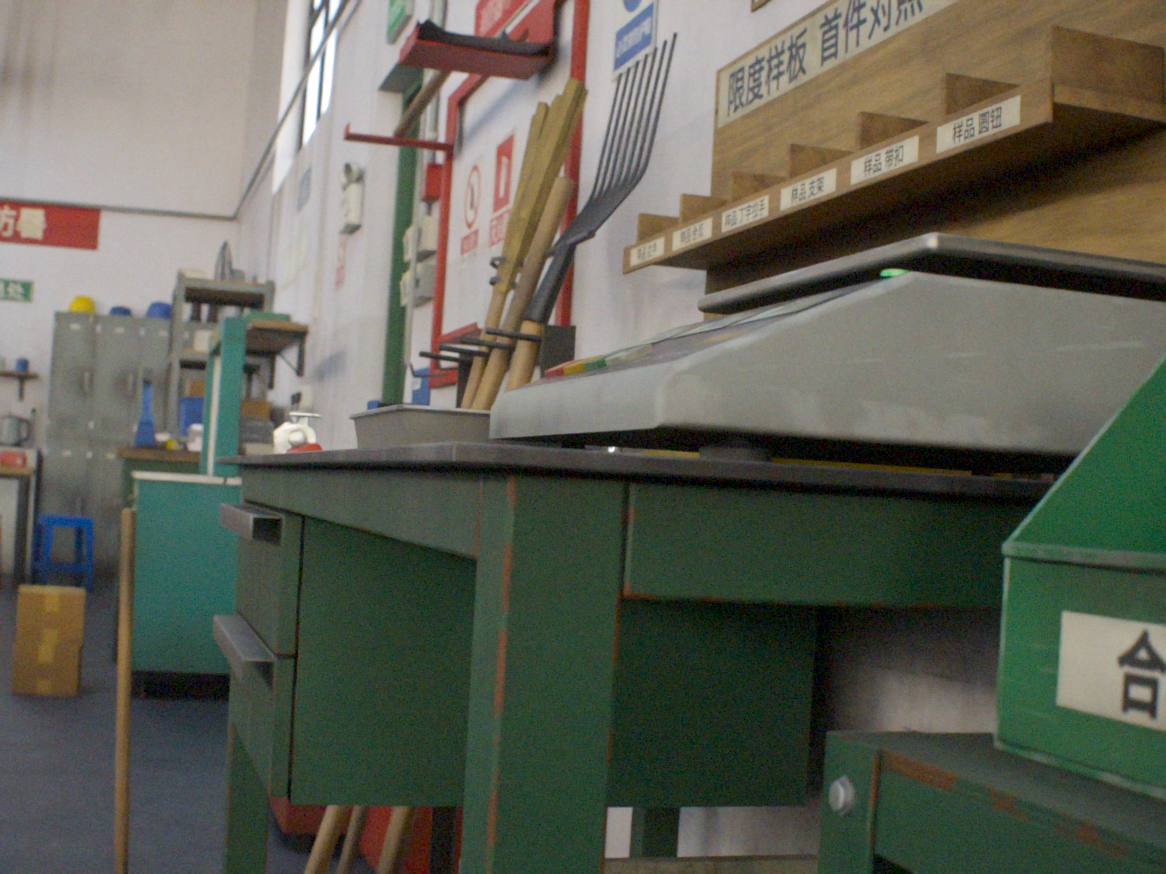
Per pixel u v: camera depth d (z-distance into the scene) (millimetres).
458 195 3886
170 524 5291
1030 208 1359
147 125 11284
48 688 5191
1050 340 705
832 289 830
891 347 682
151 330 10830
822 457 917
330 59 8038
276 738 1423
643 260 2005
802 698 1566
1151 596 481
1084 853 434
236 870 1858
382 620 1450
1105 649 502
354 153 5766
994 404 696
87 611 8235
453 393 3780
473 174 3727
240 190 11469
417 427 955
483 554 667
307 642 1430
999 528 696
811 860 1177
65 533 10644
